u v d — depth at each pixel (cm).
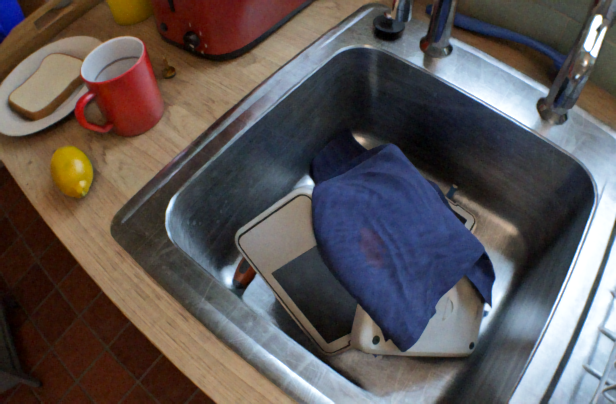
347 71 58.0
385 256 41.3
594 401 29.9
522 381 33.2
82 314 126.1
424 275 43.1
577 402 32.4
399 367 50.5
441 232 45.0
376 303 40.2
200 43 50.9
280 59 53.7
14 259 135.2
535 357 34.3
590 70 30.6
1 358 101.6
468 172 59.8
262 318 36.6
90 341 121.6
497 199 59.4
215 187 47.9
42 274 132.7
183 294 37.2
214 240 53.1
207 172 45.4
